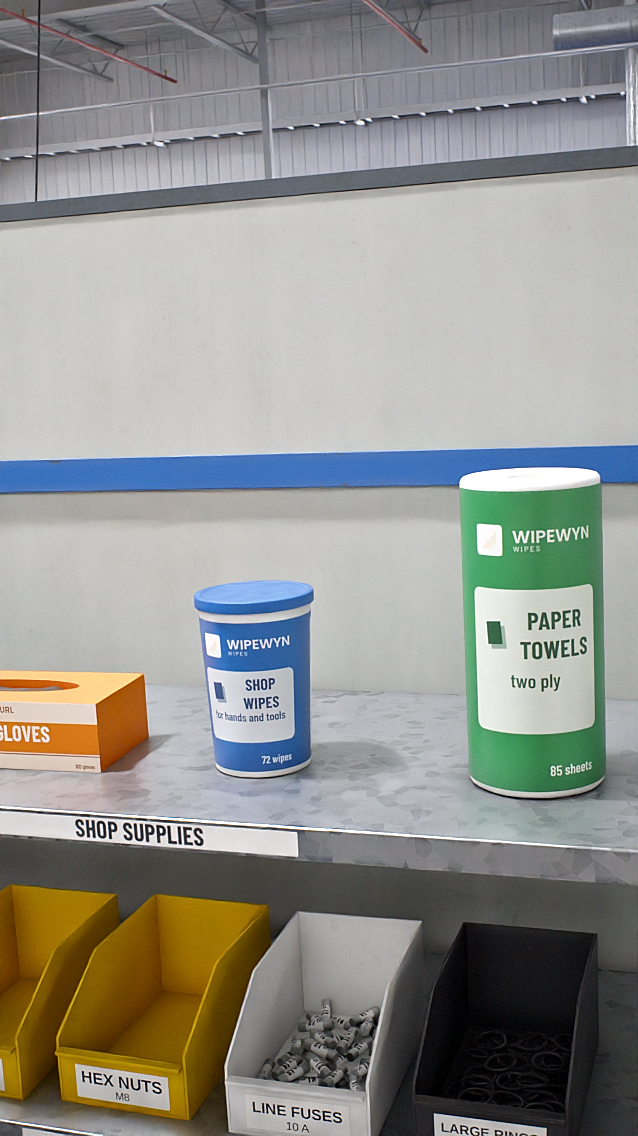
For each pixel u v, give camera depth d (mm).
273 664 1237
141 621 1644
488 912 1566
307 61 14806
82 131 15786
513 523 1123
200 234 1535
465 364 1465
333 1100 1202
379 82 14596
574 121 14030
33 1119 1277
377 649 1554
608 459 1424
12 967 1550
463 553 1177
